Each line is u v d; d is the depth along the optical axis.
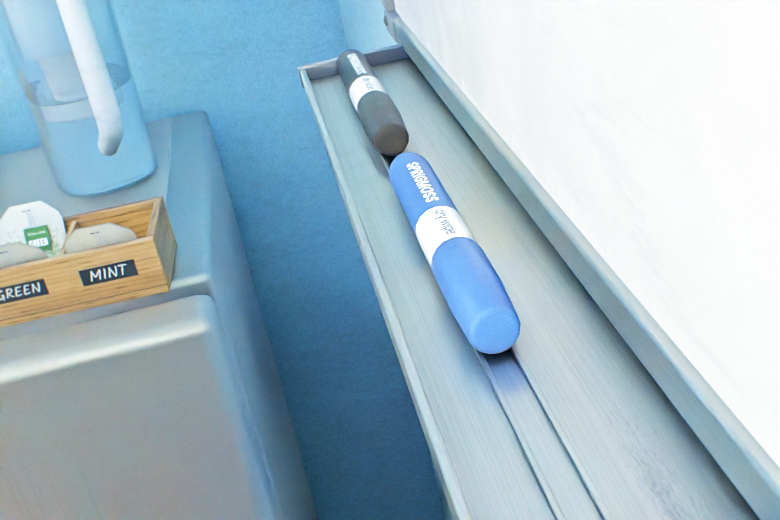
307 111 1.203
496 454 0.254
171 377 0.722
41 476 0.736
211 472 0.760
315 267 1.288
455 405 0.276
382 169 0.436
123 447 0.738
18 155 1.110
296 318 1.313
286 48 1.168
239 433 0.753
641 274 0.265
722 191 0.202
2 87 1.130
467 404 0.275
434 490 1.466
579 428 0.258
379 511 1.465
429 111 0.491
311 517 1.252
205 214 0.870
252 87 1.179
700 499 0.228
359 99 0.479
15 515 0.746
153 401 0.727
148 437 0.738
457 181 0.410
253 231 1.253
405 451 1.429
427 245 0.335
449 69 0.471
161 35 1.137
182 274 0.771
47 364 0.703
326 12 1.159
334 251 1.283
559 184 0.325
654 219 0.245
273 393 1.115
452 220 0.339
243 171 1.219
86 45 0.833
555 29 0.288
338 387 1.367
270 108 1.193
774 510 0.204
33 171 1.052
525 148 0.359
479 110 0.425
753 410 0.213
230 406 0.742
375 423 1.401
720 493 0.229
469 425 0.267
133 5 1.119
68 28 0.828
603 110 0.263
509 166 0.373
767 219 0.185
